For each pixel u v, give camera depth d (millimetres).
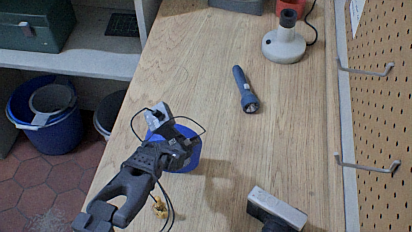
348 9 851
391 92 515
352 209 729
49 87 1928
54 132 1870
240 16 1241
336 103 943
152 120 728
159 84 1067
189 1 1290
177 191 871
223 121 989
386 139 513
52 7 1407
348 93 870
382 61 569
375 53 609
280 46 1101
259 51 1143
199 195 865
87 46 1521
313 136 959
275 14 1246
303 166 908
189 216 836
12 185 1911
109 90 2058
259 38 1178
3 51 1507
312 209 843
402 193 440
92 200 573
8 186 1908
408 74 464
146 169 629
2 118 1946
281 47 1100
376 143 552
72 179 1930
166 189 875
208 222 827
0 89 1905
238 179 889
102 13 1644
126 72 1435
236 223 825
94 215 558
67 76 1958
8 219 1805
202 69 1100
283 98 1034
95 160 1994
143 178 627
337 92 964
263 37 1142
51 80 1992
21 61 1473
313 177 891
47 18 1382
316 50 1144
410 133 437
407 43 478
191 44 1163
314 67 1102
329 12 1154
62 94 1947
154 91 1051
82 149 2035
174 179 890
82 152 2024
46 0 1424
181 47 1156
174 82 1071
